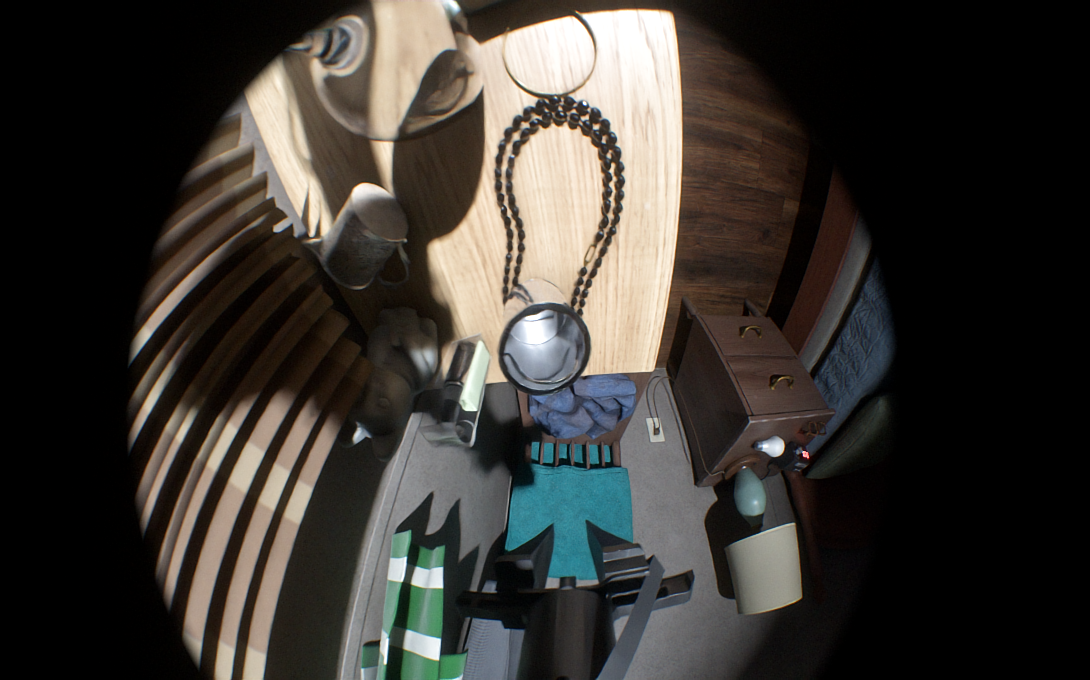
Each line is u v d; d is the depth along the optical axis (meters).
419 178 0.155
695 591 0.583
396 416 0.212
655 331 0.238
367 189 0.140
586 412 0.695
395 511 0.350
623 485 0.768
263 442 0.107
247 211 0.074
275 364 0.116
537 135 0.128
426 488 0.441
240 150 0.051
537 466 0.871
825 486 0.482
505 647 0.438
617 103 0.099
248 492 0.100
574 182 0.151
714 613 0.515
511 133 0.124
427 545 0.423
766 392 0.487
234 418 0.087
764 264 0.610
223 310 0.075
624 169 0.131
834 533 0.376
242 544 0.084
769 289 0.671
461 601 0.155
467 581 0.568
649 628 0.571
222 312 0.074
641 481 0.866
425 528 0.424
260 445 0.105
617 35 0.060
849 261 0.226
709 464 0.693
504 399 0.989
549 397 0.653
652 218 0.157
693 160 0.469
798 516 0.533
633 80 0.083
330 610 0.200
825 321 0.388
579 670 0.075
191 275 0.050
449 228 0.190
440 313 0.261
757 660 0.352
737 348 0.600
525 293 0.194
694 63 0.238
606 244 0.178
